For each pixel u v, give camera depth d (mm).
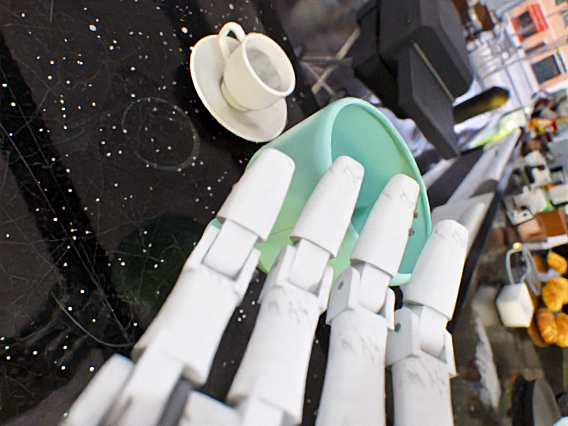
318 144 140
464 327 567
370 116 193
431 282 92
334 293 93
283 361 64
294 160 149
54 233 191
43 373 169
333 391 68
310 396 289
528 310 755
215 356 239
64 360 177
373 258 90
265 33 399
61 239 193
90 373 184
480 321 630
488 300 697
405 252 195
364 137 209
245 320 266
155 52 278
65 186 202
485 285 710
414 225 203
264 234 80
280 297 74
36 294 177
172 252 239
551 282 1166
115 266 210
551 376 913
